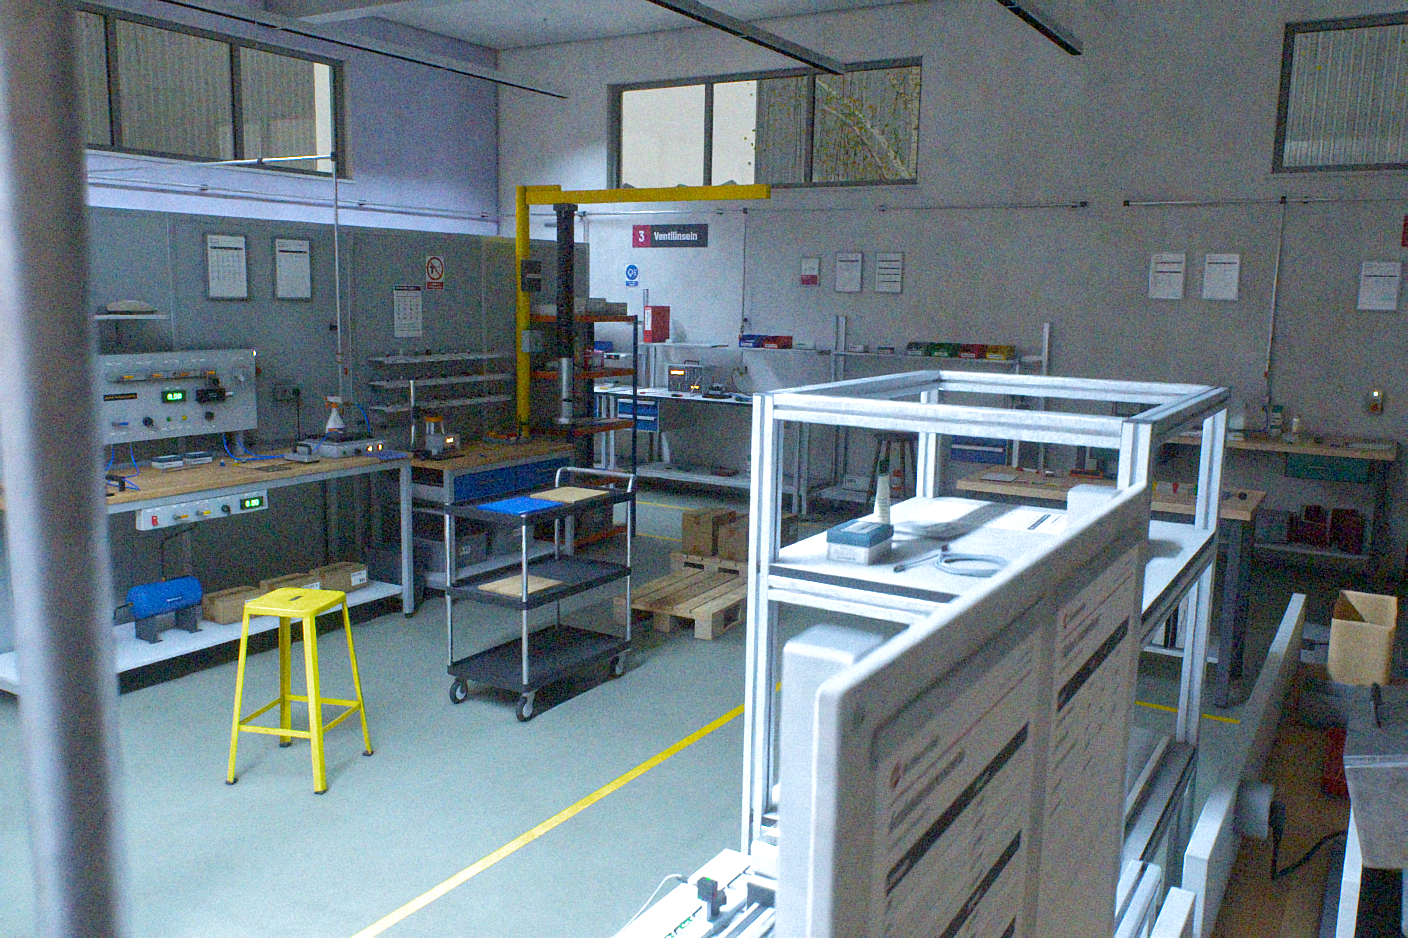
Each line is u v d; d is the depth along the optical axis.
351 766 4.282
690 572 6.734
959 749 0.480
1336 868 1.776
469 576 7.108
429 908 3.320
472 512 4.729
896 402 1.766
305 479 5.509
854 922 0.397
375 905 3.330
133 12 7.941
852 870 0.391
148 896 3.352
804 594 1.877
